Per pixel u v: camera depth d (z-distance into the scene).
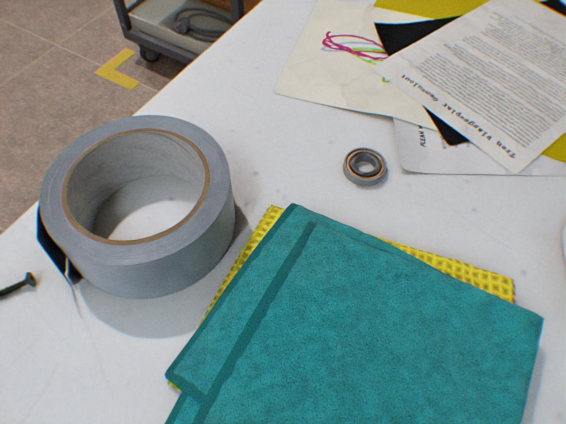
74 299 0.273
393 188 0.323
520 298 0.278
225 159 0.277
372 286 0.257
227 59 0.399
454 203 0.317
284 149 0.342
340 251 0.269
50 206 0.256
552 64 0.400
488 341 0.240
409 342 0.240
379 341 0.240
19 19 1.630
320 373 0.230
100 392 0.243
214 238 0.264
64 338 0.259
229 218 0.278
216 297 0.270
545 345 0.262
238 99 0.371
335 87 0.377
